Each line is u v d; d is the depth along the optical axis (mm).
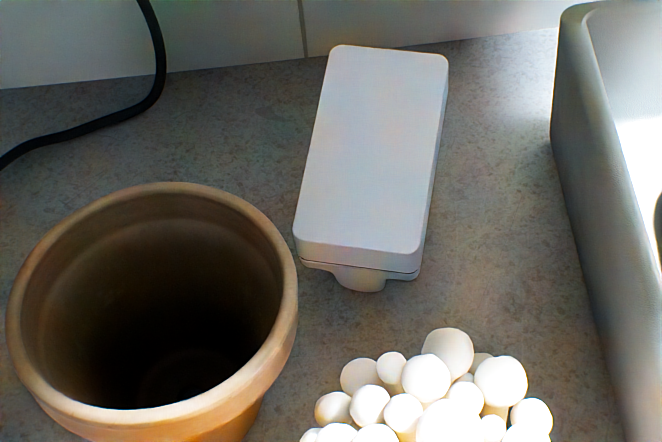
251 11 573
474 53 600
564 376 474
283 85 594
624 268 409
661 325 385
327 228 456
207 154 566
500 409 408
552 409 465
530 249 516
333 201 461
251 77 599
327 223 457
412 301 502
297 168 557
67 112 590
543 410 392
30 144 566
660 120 543
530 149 555
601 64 511
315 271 516
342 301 505
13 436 473
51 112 591
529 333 488
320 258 469
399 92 483
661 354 380
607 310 452
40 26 568
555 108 523
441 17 591
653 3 487
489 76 588
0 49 579
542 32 606
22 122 588
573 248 515
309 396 475
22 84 602
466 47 603
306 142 567
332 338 493
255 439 464
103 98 595
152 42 585
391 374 392
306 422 468
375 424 385
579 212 490
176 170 561
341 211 459
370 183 464
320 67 601
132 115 580
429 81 484
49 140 569
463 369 394
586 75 462
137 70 601
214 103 588
